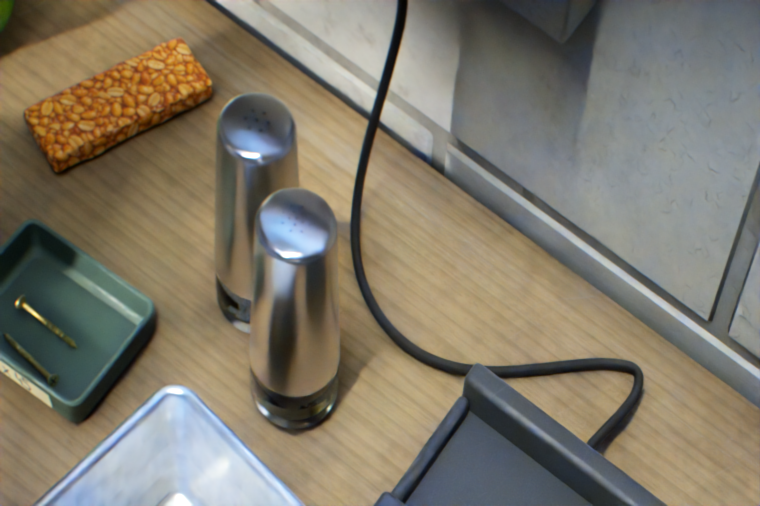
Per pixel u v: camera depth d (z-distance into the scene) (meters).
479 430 0.847
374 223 0.951
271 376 0.830
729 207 0.856
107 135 0.929
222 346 0.888
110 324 0.876
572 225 0.951
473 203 0.973
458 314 0.929
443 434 0.830
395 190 0.966
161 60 0.963
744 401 0.936
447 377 0.906
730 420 0.928
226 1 1.014
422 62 0.934
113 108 0.937
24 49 0.967
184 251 0.915
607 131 0.876
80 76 0.965
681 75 0.817
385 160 0.977
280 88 0.990
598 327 0.943
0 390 0.848
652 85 0.834
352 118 0.989
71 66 0.967
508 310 0.937
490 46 0.890
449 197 0.972
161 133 0.955
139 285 0.898
